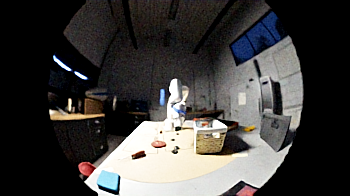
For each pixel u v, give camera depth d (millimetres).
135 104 2515
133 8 1638
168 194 75
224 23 2408
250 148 196
